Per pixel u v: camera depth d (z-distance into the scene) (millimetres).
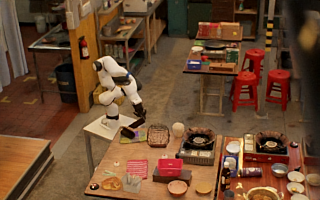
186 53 7315
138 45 6362
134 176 3091
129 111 5547
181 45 7677
